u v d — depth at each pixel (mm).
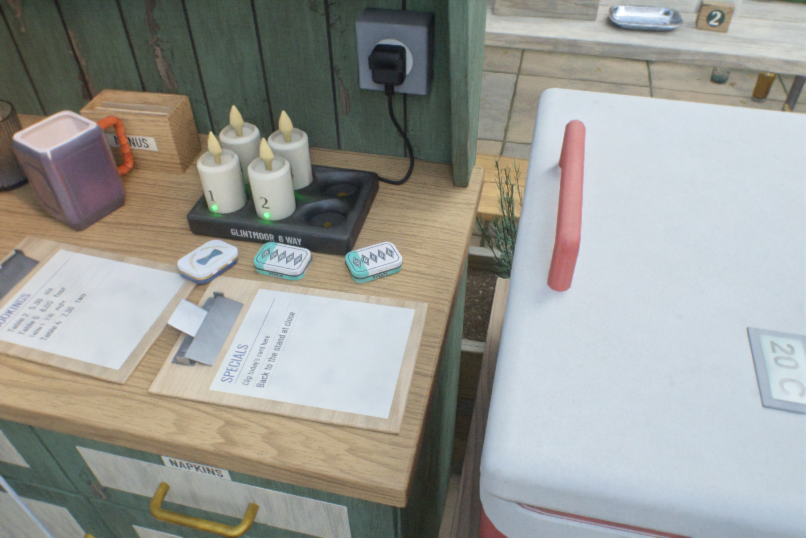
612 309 405
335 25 779
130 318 663
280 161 729
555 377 367
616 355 378
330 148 904
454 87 675
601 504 329
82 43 878
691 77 2969
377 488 535
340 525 635
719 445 334
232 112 750
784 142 544
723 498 314
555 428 343
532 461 331
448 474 1348
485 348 790
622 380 365
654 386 362
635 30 1521
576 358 377
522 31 1521
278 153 749
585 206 482
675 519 323
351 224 732
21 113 992
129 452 636
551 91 614
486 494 384
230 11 797
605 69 3027
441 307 677
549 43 1511
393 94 757
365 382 601
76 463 687
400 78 731
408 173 826
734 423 343
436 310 673
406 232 766
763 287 418
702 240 453
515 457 332
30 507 821
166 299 683
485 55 3152
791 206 480
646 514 325
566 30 1523
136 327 654
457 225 775
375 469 541
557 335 390
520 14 1584
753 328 390
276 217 738
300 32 795
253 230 738
